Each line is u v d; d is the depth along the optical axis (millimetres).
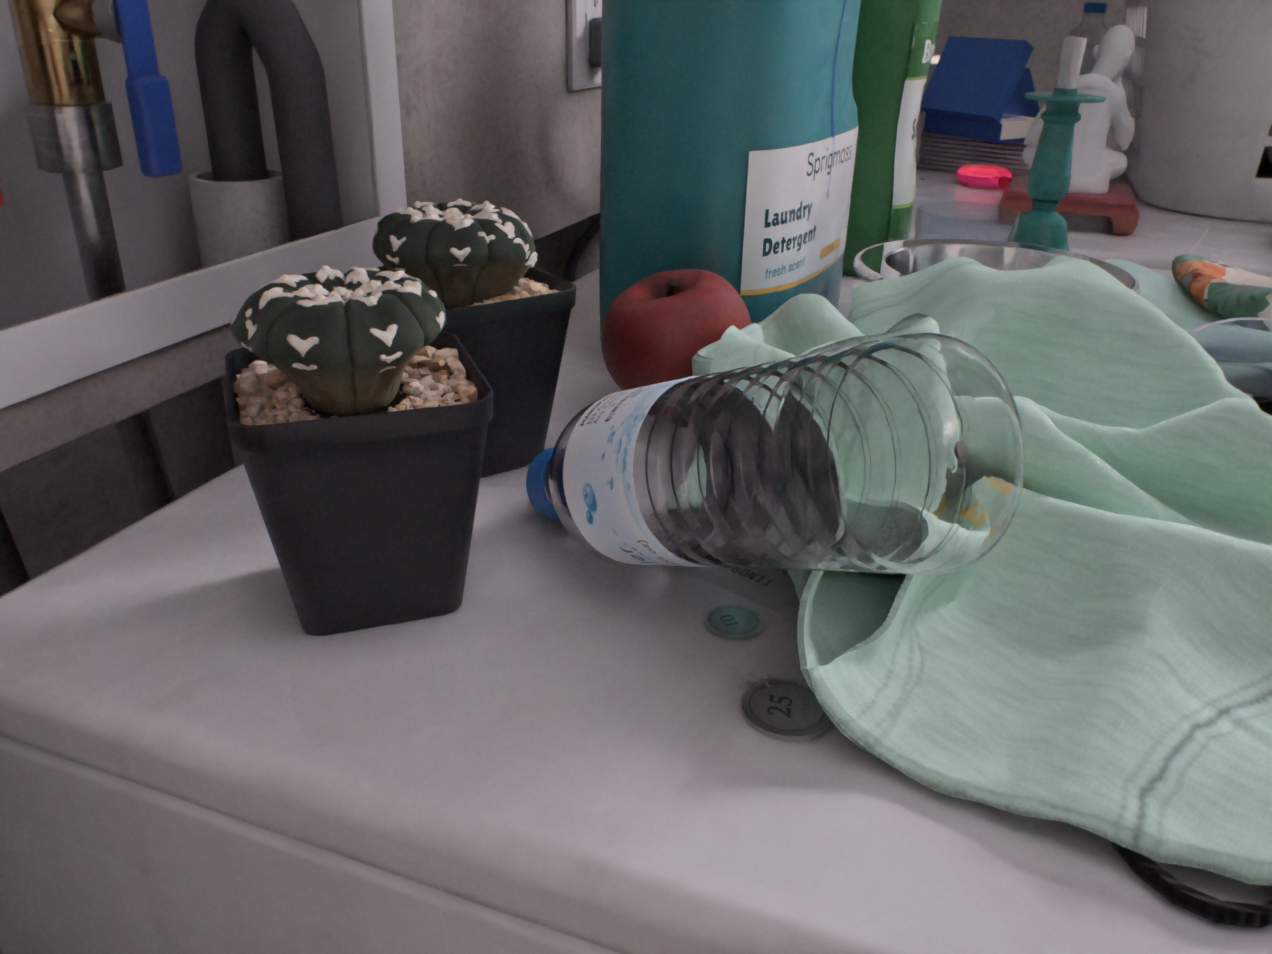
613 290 505
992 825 235
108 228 420
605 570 337
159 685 276
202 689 275
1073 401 408
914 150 693
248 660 288
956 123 1107
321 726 262
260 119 521
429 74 540
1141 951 204
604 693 277
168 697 272
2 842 309
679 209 469
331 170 476
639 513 283
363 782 245
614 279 502
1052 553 316
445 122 563
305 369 263
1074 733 249
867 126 665
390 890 246
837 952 205
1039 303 407
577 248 806
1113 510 335
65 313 356
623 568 338
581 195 746
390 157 516
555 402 474
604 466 292
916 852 227
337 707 270
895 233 691
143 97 378
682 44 439
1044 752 246
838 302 604
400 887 245
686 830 232
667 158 462
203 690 275
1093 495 338
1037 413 351
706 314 416
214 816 263
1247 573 292
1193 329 500
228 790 254
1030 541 324
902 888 218
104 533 518
